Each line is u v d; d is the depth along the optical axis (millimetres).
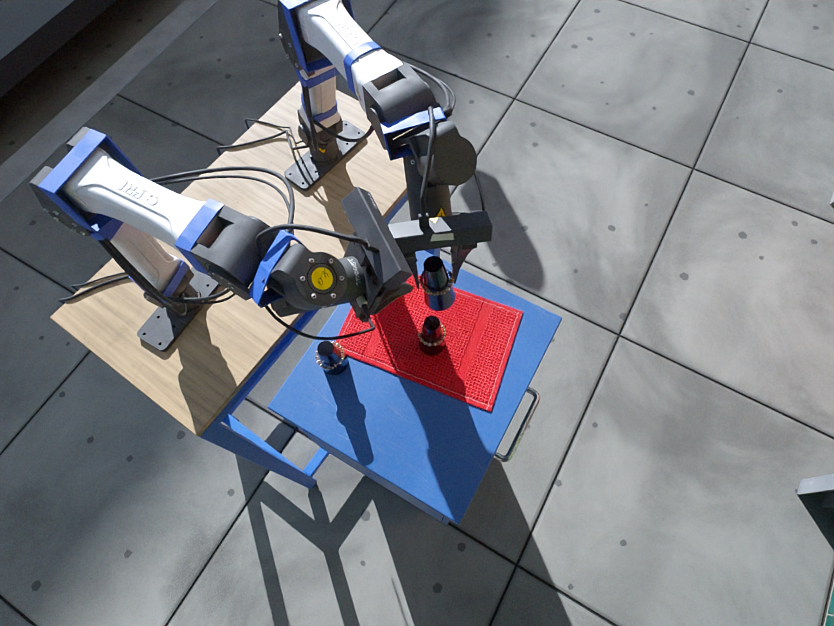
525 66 2650
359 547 1741
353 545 1744
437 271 727
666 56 2655
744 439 1857
